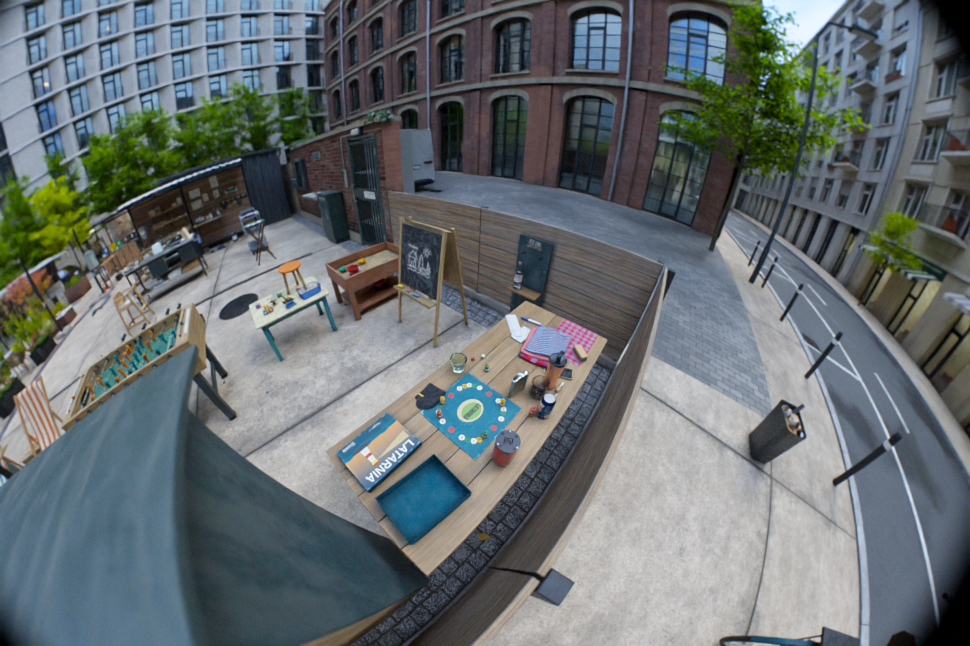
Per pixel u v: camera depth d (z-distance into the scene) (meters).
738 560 0.691
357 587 0.338
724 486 1.163
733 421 1.594
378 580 0.465
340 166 3.993
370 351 2.421
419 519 0.706
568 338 1.422
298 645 0.106
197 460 0.204
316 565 0.290
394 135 3.015
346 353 2.386
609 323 2.064
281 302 2.220
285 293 2.355
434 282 2.190
